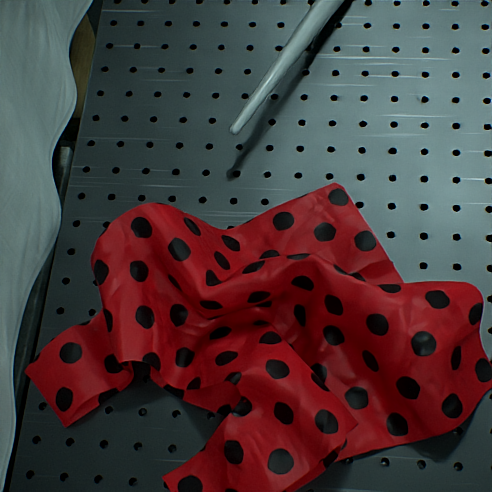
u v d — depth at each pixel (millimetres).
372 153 816
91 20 1449
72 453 725
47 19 791
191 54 879
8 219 723
